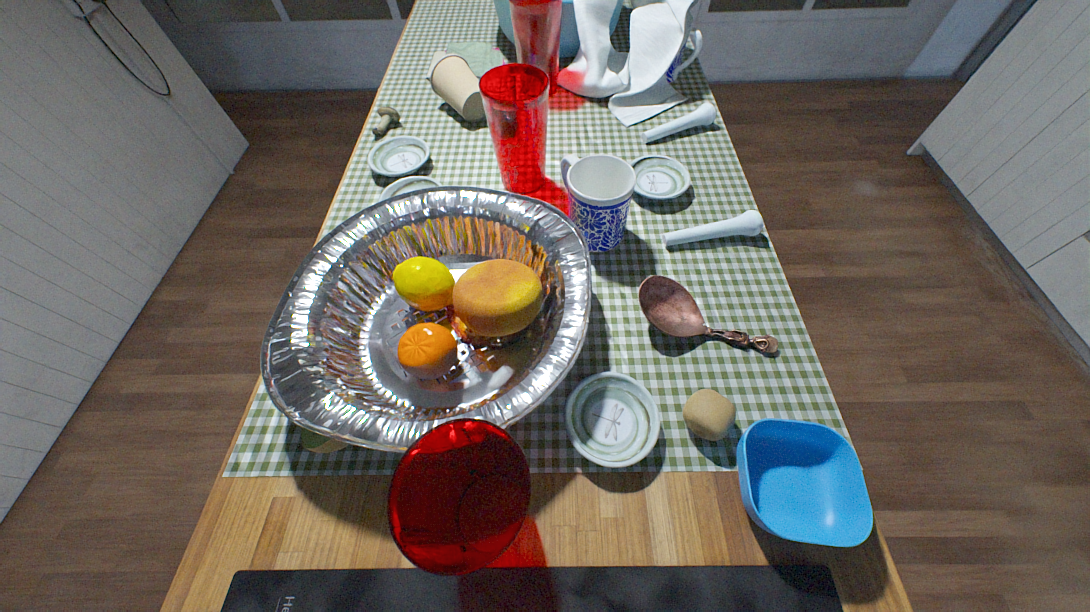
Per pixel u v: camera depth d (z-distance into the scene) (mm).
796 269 1661
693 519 368
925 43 2272
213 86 2450
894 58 2341
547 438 408
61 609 1085
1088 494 1195
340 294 457
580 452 378
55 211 1335
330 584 342
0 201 1206
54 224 1332
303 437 381
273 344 391
